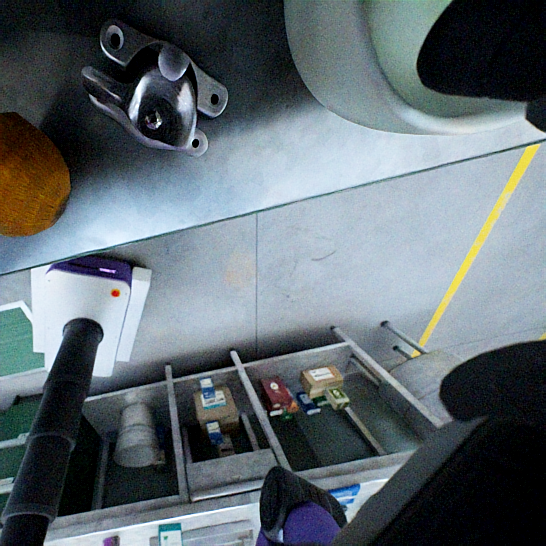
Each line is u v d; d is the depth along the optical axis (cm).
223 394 157.4
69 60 11.1
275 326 162.4
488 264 148.5
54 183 10.3
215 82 11.4
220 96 11.8
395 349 184.7
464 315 172.8
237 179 14.6
